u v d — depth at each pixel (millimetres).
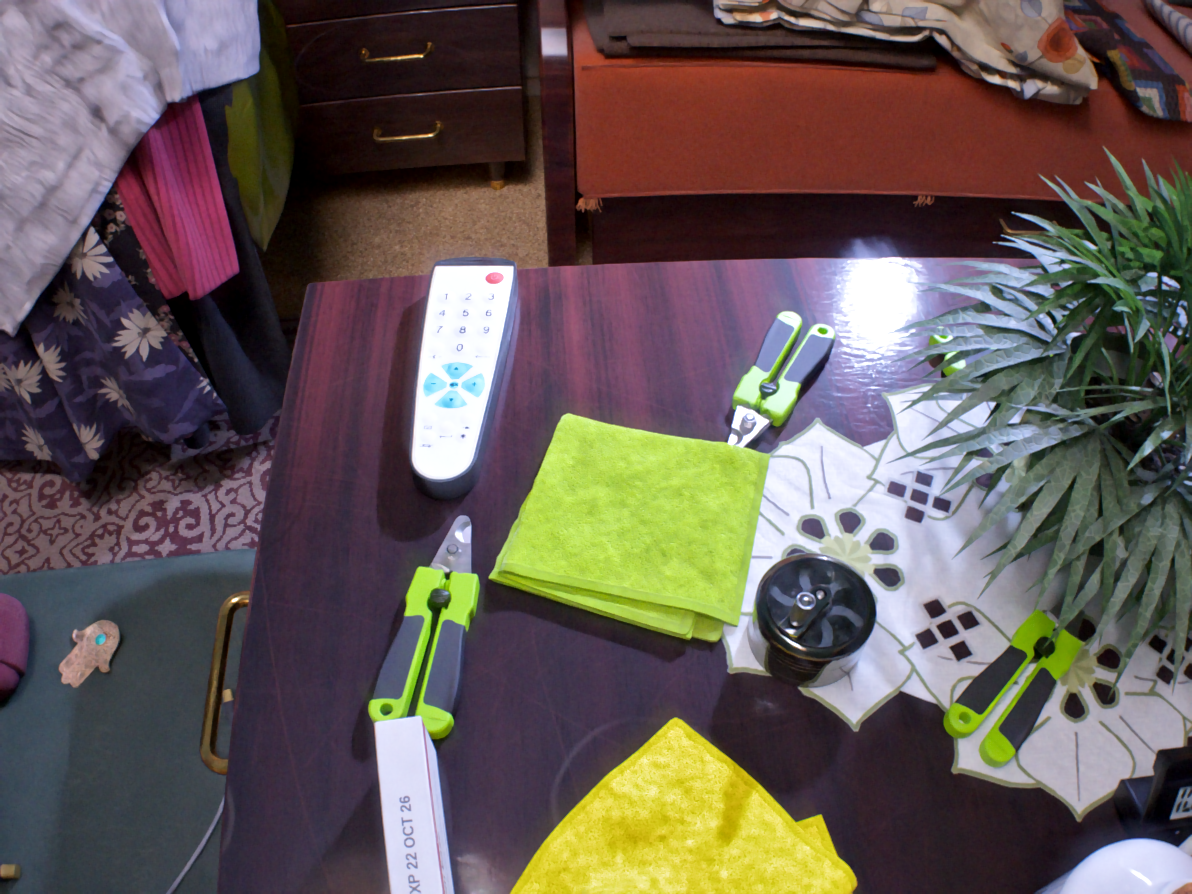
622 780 437
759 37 1192
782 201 1458
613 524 528
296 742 454
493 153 1622
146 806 596
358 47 1431
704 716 465
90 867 562
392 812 389
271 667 481
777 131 1312
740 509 534
